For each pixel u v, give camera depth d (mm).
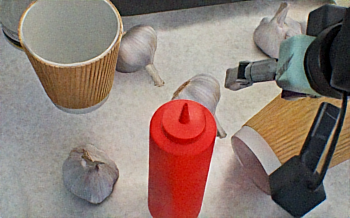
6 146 663
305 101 602
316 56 358
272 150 590
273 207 639
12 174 646
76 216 624
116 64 697
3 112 686
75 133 676
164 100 704
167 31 759
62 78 607
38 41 658
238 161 657
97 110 693
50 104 695
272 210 637
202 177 540
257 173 625
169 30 760
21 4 723
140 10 756
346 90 341
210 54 743
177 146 492
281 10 699
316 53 358
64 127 679
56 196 635
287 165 357
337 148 600
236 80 453
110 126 683
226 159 667
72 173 604
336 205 643
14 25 709
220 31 763
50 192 637
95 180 603
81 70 597
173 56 739
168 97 707
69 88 627
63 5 652
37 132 674
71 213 626
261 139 595
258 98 711
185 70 728
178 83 718
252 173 641
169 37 754
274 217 633
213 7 783
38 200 632
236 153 653
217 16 776
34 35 647
